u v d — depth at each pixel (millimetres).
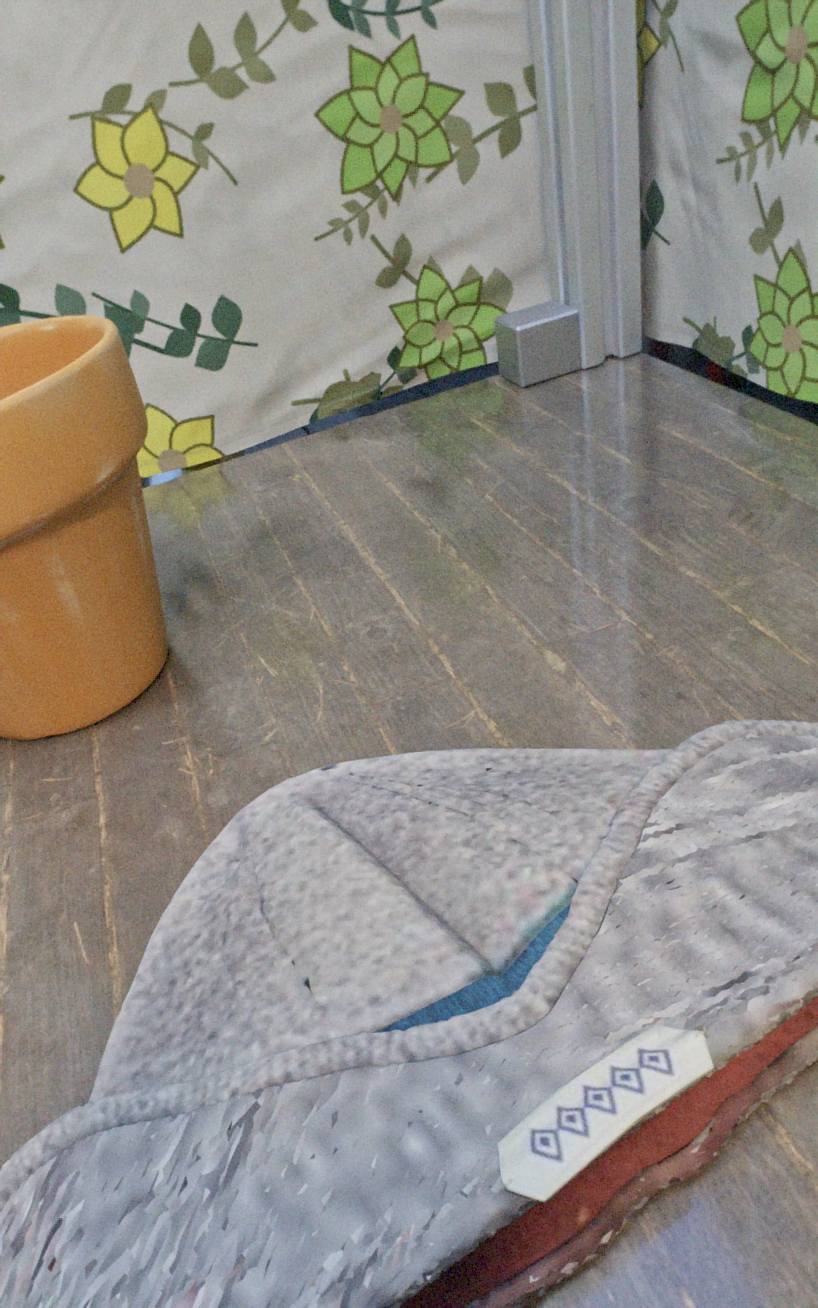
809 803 211
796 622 301
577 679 305
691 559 346
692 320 510
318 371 550
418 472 469
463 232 528
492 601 355
